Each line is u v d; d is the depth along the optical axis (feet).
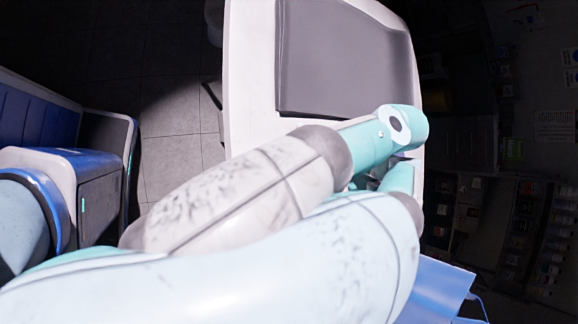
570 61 2.160
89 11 1.831
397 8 5.904
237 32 0.923
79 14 1.748
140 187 2.680
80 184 0.919
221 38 2.665
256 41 0.978
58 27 1.598
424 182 5.939
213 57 3.084
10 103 0.600
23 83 0.667
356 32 1.290
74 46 1.831
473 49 4.615
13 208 0.416
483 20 4.095
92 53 2.030
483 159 4.164
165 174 2.877
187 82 2.926
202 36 2.938
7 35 1.131
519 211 3.755
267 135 1.053
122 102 2.432
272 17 1.007
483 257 5.133
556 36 2.294
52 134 1.170
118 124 2.008
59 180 0.759
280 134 1.088
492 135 3.831
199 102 3.059
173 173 2.940
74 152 1.093
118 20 2.148
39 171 0.660
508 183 4.452
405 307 1.286
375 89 1.416
